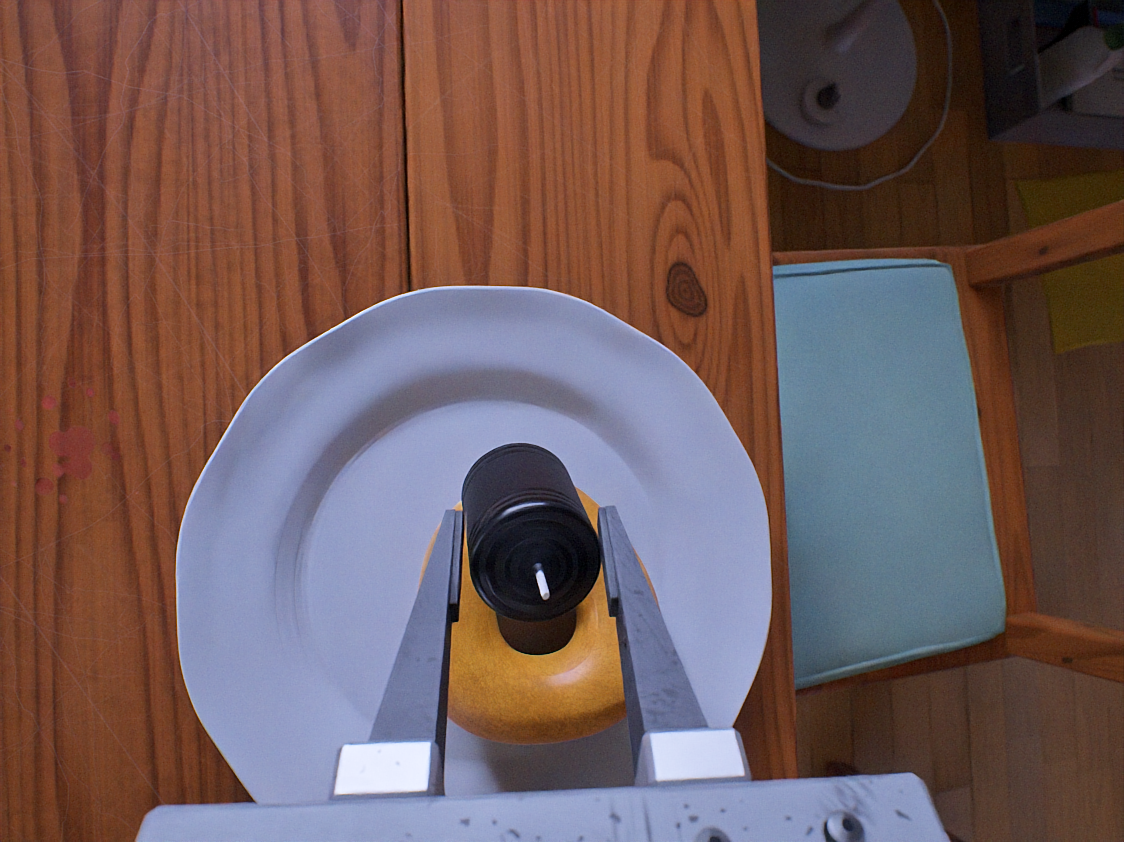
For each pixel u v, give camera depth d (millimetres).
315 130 317
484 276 329
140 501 295
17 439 287
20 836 280
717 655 324
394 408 307
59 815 283
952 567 673
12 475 286
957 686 1206
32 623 285
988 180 1268
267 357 308
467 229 328
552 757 314
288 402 291
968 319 719
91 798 286
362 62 322
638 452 327
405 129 335
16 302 290
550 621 319
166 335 300
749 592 326
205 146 307
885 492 661
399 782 136
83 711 287
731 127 357
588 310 315
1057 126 1220
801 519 641
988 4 1256
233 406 304
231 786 297
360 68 322
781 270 668
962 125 1263
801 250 1187
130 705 291
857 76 1187
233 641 284
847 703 1163
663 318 345
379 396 302
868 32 1196
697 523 327
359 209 319
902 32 1226
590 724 278
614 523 203
